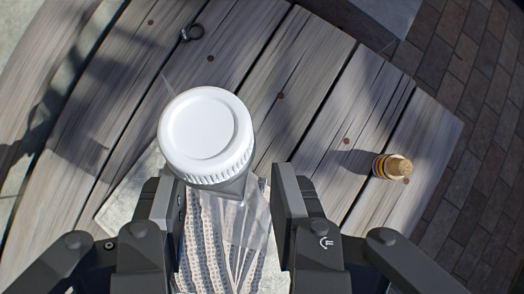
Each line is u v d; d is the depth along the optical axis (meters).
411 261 0.084
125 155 0.436
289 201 0.110
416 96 0.448
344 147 0.444
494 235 1.272
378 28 0.808
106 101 0.435
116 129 0.435
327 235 0.094
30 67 0.304
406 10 0.777
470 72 1.273
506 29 1.281
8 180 0.424
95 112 0.435
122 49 0.436
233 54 0.441
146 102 0.437
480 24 1.276
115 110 0.435
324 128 0.443
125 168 0.436
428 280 0.077
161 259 0.083
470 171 1.268
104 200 0.435
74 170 0.433
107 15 0.456
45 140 0.483
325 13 0.895
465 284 1.270
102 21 0.454
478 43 1.275
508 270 1.279
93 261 0.086
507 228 1.275
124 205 0.429
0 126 0.302
